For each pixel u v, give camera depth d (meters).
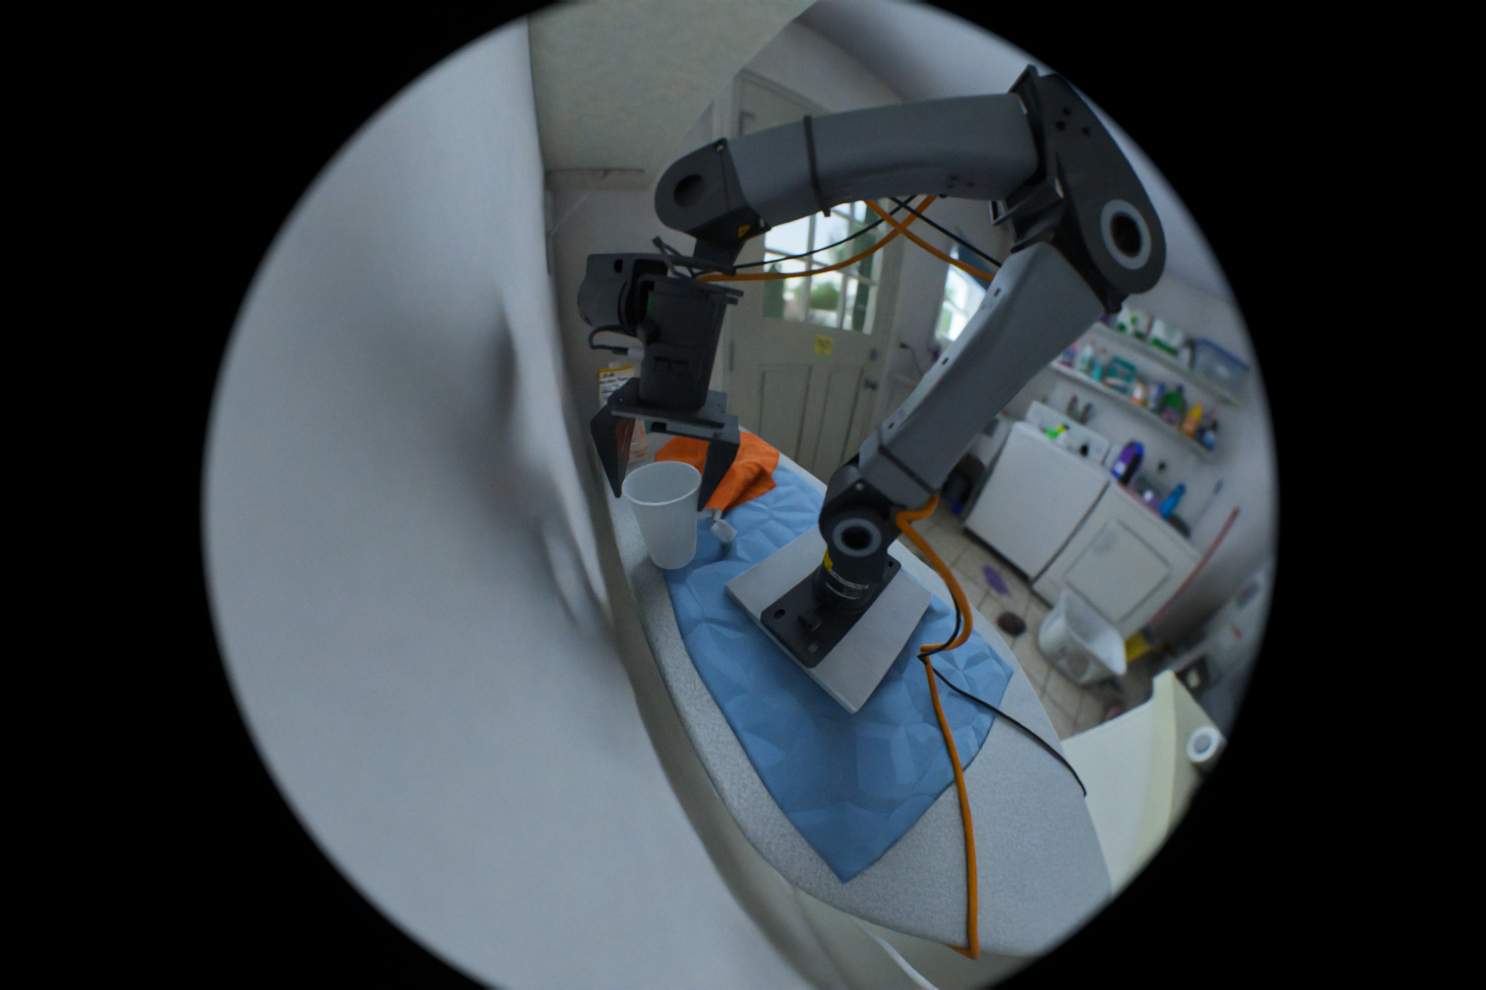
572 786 0.055
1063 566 1.012
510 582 0.085
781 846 0.112
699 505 0.285
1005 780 0.114
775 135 0.067
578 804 0.051
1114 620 0.677
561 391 0.396
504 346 0.120
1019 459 1.208
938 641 0.247
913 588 0.291
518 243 0.133
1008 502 1.339
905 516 0.169
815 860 0.101
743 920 0.066
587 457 0.739
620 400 0.207
